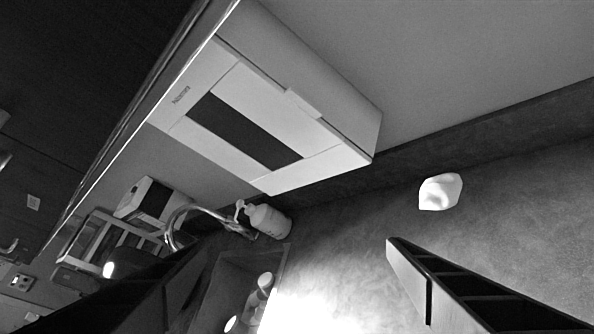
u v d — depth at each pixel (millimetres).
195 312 1171
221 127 713
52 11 112
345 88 541
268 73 451
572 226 451
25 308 2993
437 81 503
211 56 435
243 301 1259
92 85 143
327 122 499
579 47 405
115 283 89
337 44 499
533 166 533
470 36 432
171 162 1018
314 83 501
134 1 99
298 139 535
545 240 467
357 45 490
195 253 115
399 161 669
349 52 504
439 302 83
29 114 186
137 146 991
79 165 234
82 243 3041
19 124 202
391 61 497
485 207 559
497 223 530
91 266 1620
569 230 451
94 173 366
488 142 557
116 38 114
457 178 408
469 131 549
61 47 127
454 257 555
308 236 898
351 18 457
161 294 88
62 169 252
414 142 618
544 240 467
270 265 1130
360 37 478
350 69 531
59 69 140
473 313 69
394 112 582
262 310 1039
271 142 595
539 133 512
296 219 988
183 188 1173
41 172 275
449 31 434
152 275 102
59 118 180
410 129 606
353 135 525
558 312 68
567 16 381
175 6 96
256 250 1070
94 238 1934
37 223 512
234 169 687
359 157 529
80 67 134
